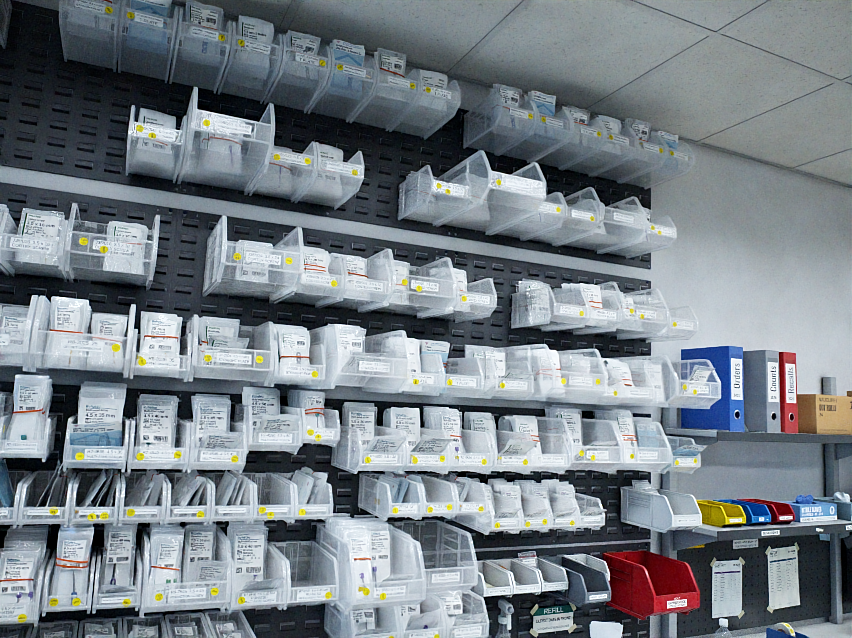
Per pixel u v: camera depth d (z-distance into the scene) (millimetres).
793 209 3204
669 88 2487
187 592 1663
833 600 2986
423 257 2335
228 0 2059
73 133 1920
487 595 2098
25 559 1615
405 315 2293
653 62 2309
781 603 2861
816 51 2181
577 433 2406
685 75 2386
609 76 2422
